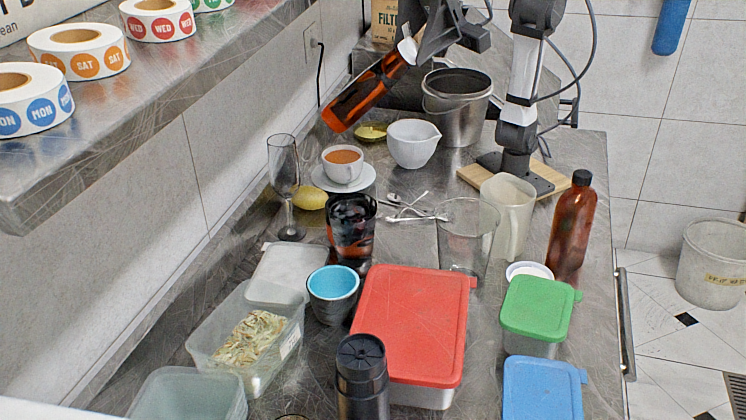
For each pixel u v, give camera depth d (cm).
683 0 200.5
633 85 226.7
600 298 111.4
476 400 93.1
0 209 36.6
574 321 106.7
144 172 93.2
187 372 97.7
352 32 180.8
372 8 174.1
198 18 62.5
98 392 84.0
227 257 113.5
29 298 75.7
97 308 87.6
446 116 151.7
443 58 172.2
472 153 154.7
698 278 230.5
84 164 41.3
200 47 56.1
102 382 85.0
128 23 56.4
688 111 227.4
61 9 60.2
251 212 120.6
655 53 212.3
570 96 234.3
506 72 190.8
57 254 78.9
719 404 201.5
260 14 63.9
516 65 125.9
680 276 239.2
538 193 135.2
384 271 106.1
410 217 131.9
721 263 221.5
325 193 132.6
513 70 127.0
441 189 141.0
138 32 56.4
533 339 103.2
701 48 215.0
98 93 47.8
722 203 243.9
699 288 232.2
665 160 239.5
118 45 50.5
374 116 171.8
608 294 112.3
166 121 49.4
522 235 126.7
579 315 107.9
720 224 240.6
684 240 233.9
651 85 225.3
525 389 85.8
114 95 47.6
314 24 149.7
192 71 52.1
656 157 239.6
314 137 149.1
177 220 103.5
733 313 234.8
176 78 50.4
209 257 107.0
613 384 95.9
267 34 64.7
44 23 58.5
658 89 225.5
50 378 81.2
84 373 87.3
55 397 82.7
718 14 208.3
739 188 239.0
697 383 208.0
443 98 148.3
